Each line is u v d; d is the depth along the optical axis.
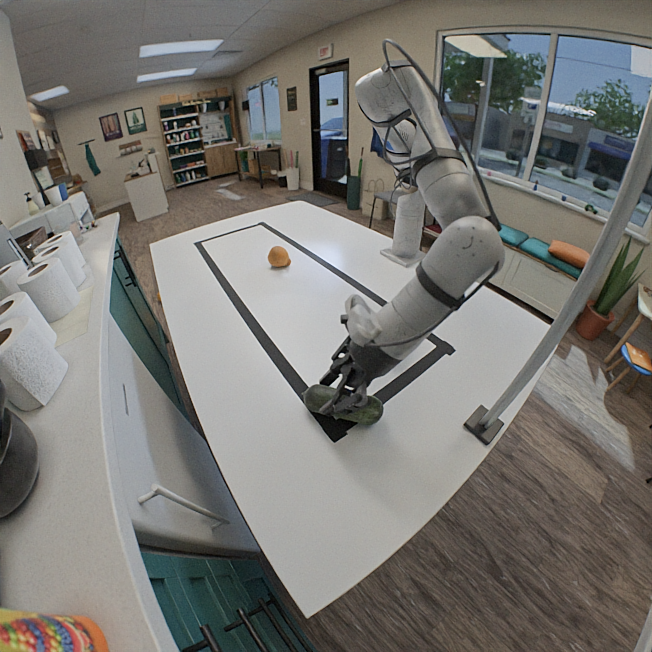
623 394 1.142
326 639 0.538
